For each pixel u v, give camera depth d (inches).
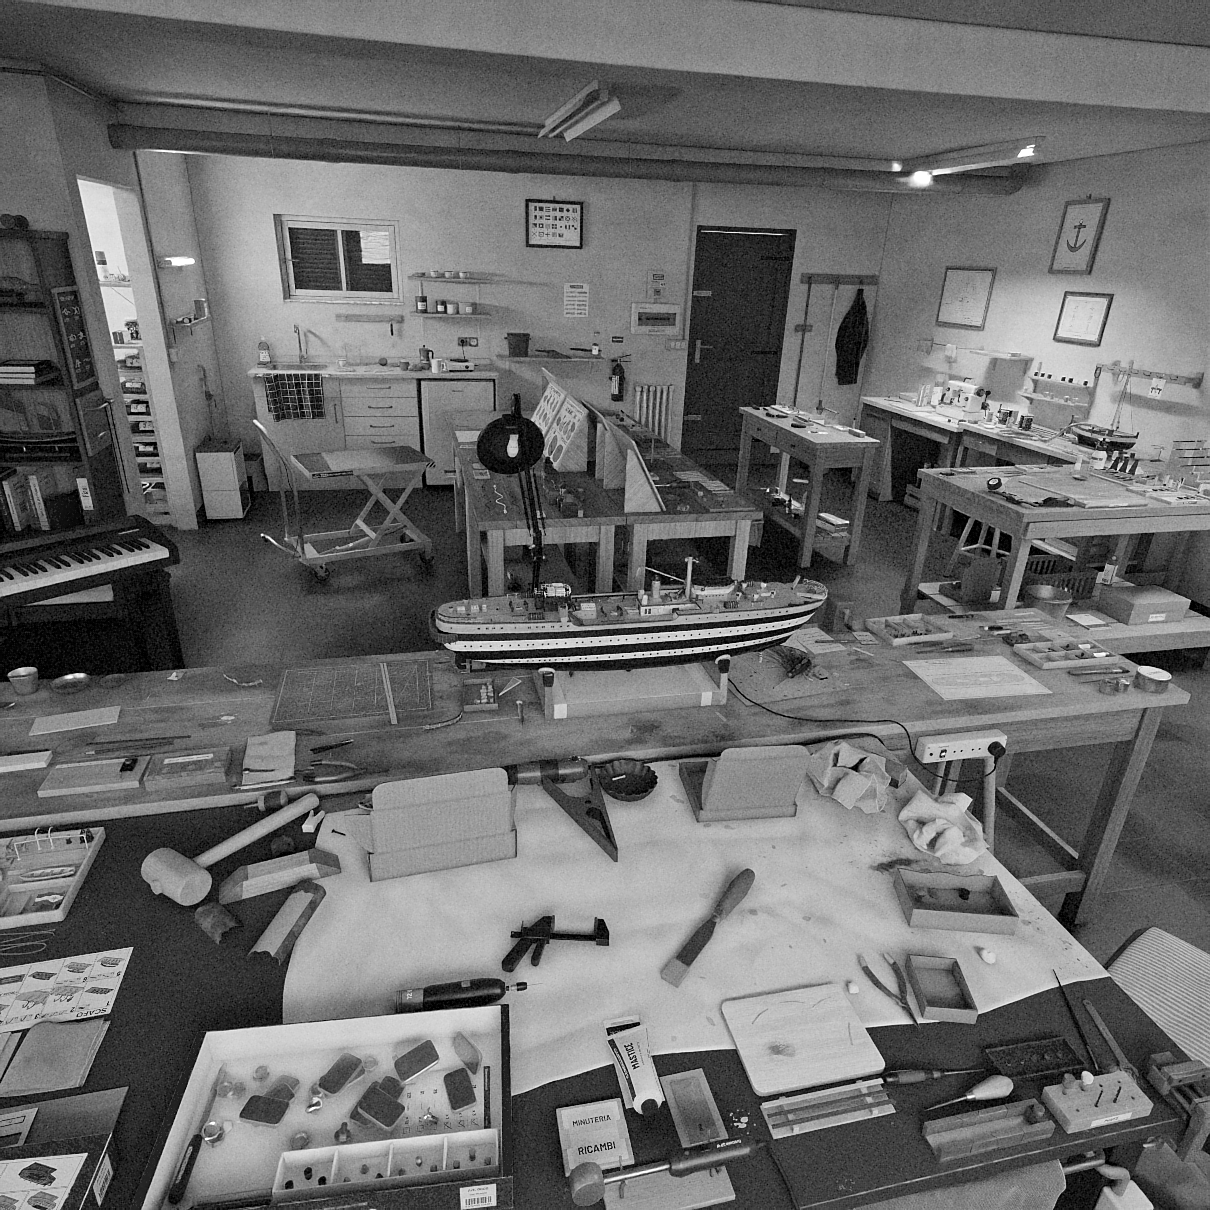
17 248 144.33
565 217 253.17
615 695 74.70
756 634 75.78
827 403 299.37
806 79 91.04
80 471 149.75
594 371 274.79
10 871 54.23
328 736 69.52
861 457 193.83
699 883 55.78
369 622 163.08
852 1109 40.90
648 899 54.23
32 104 137.51
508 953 48.92
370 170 236.88
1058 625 96.95
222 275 238.76
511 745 69.19
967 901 55.03
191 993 46.44
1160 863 104.85
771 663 84.73
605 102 134.62
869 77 92.46
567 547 209.25
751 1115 40.95
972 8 87.51
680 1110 40.89
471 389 245.32
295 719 71.65
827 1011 46.26
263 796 61.37
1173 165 177.20
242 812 61.14
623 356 272.15
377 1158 38.23
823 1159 39.13
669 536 134.22
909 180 206.14
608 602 77.48
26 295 147.31
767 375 289.76
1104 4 85.39
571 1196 37.19
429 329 257.49
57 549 111.06
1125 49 97.96
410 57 87.02
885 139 178.65
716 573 195.60
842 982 48.61
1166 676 82.09
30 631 154.24
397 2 79.81
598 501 136.35
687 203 260.50
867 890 55.75
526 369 269.32
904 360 273.50
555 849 58.42
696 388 285.56
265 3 77.57
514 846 56.91
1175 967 64.64
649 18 85.21
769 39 88.58
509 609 72.59
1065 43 96.05
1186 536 175.33
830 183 202.13
